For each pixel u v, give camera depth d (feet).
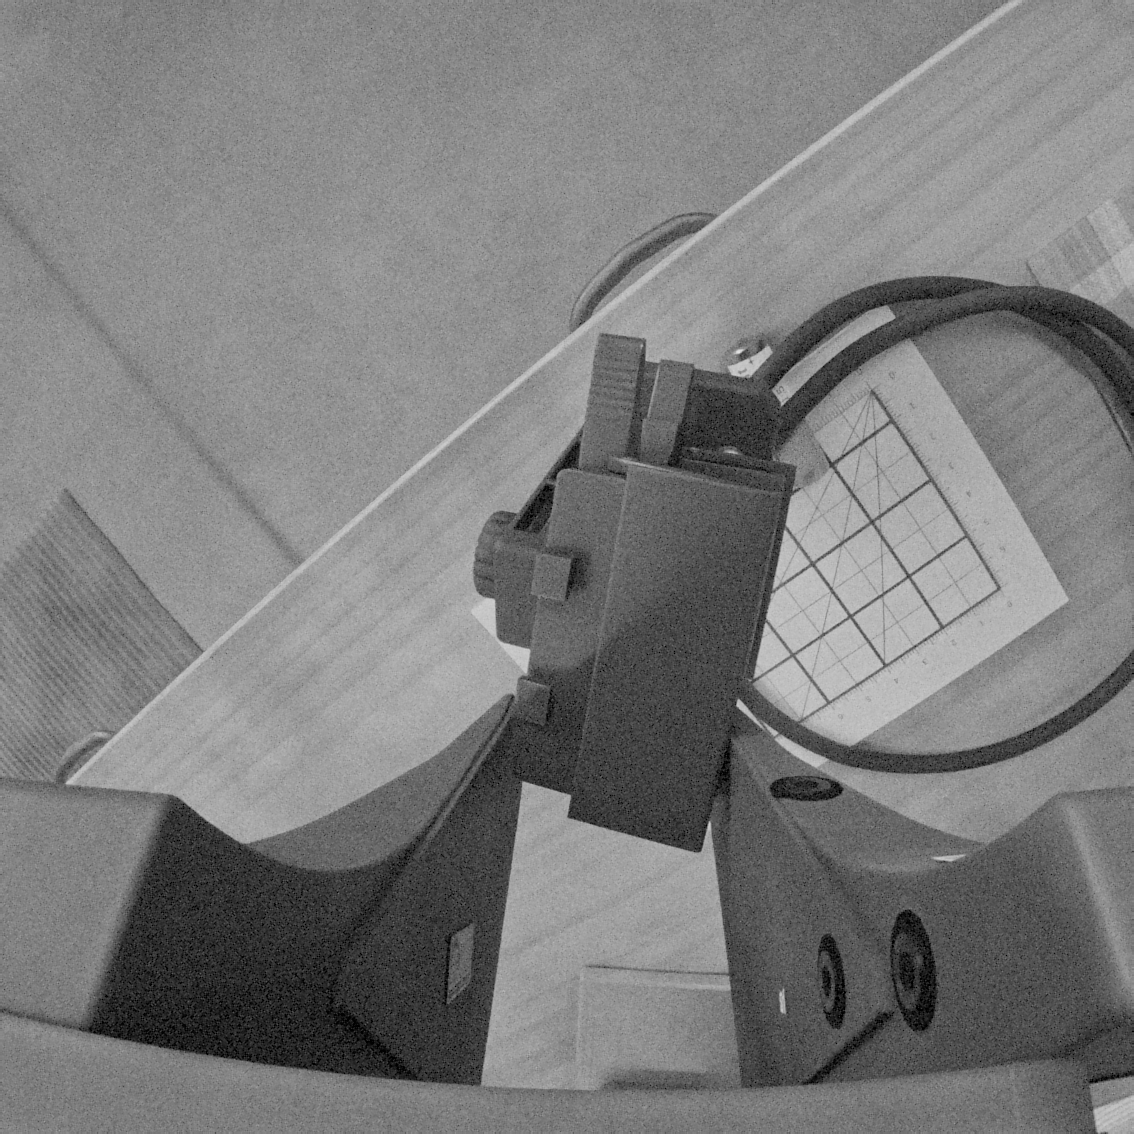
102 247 3.748
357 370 3.833
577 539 0.398
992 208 0.806
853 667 1.000
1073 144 0.766
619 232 3.485
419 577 1.037
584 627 0.403
